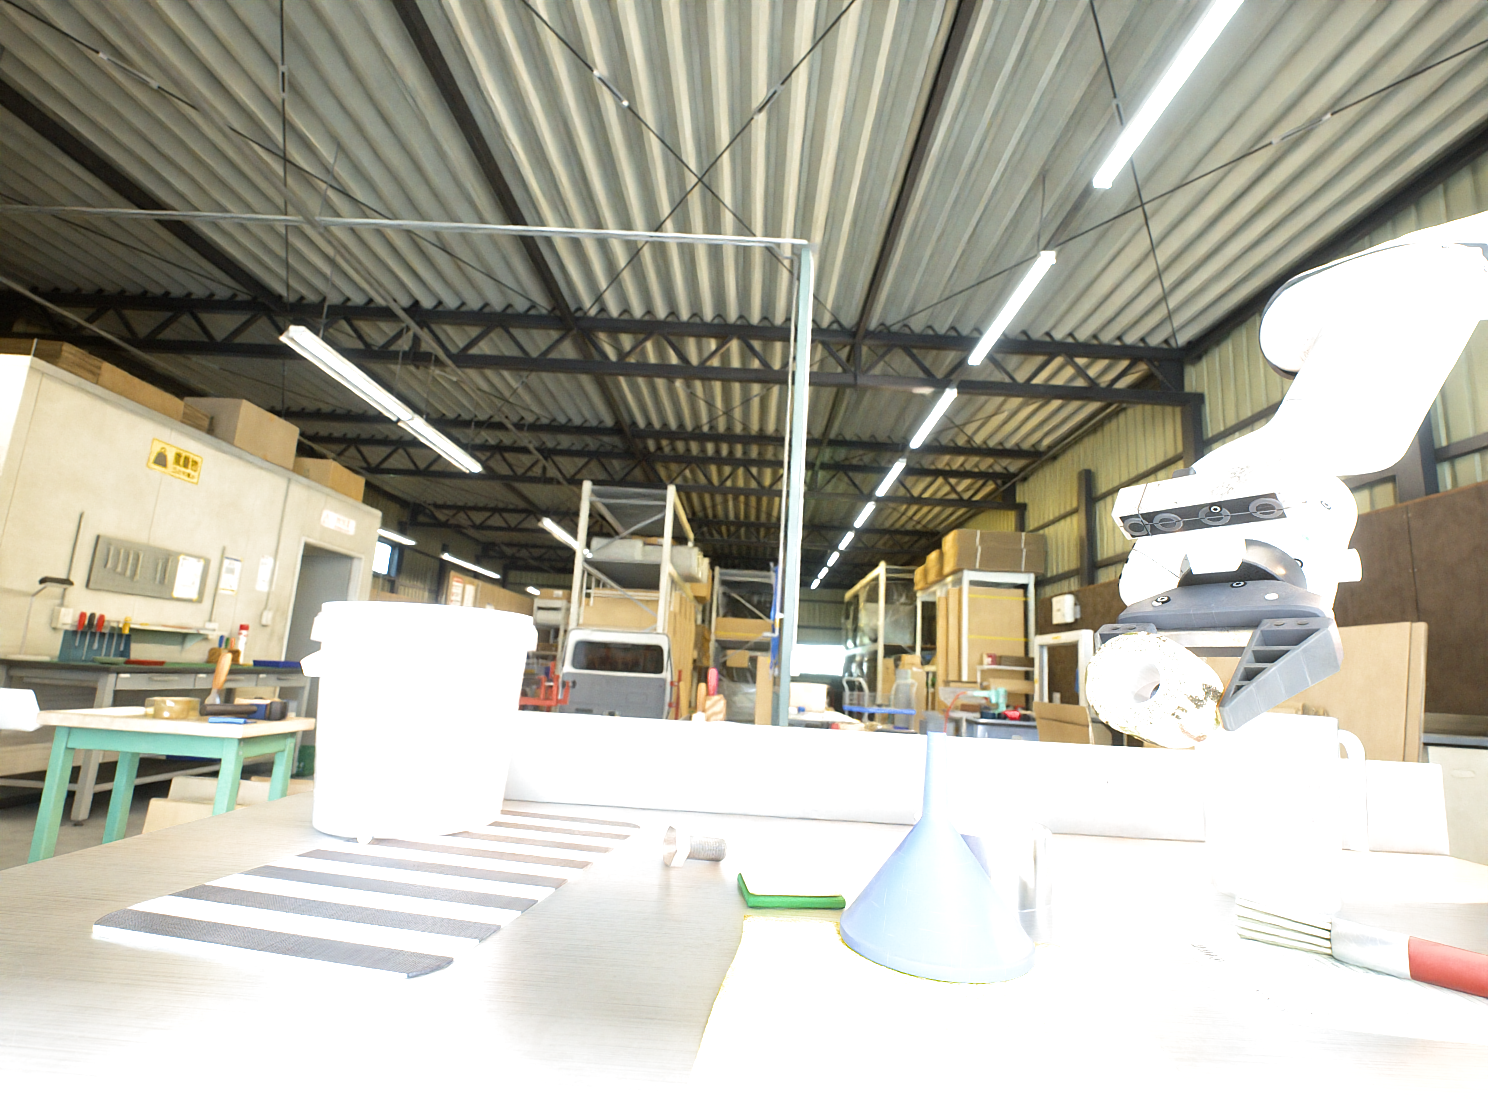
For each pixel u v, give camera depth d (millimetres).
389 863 503
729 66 3320
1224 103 3319
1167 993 361
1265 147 3411
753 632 13511
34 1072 238
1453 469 3520
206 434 5036
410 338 6472
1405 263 478
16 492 3749
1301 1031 326
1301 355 560
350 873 474
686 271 5125
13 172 4272
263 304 5736
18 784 3603
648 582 9893
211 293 5792
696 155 3902
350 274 5273
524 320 5699
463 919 404
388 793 652
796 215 4408
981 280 5019
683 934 406
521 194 4355
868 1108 244
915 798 765
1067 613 7309
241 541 5444
